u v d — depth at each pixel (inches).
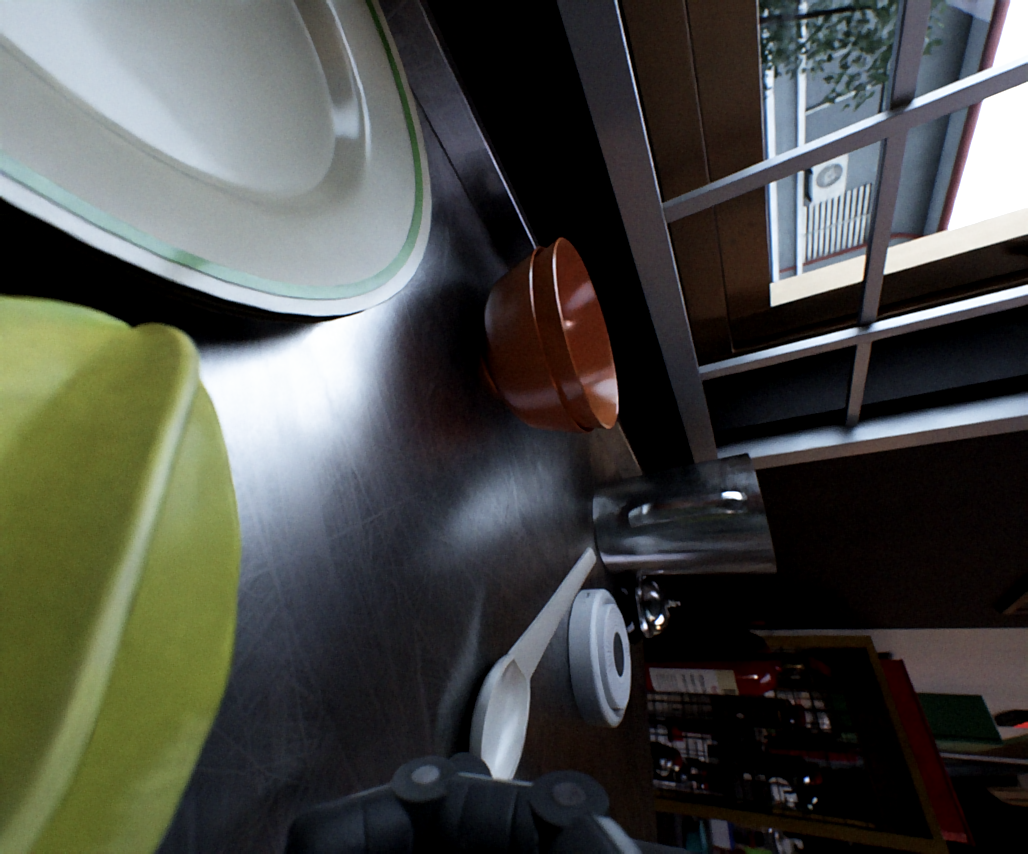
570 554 14.47
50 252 3.95
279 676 5.05
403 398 8.13
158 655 2.67
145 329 3.20
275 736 4.88
